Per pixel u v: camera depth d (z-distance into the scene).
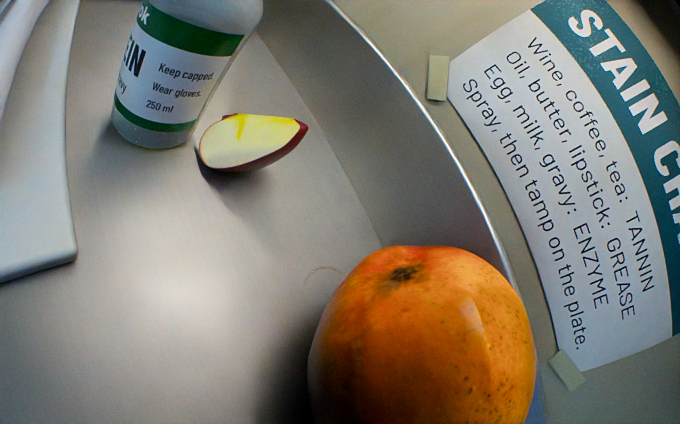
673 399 0.066
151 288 0.127
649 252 0.096
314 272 0.195
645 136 0.074
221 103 0.198
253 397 0.139
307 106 0.272
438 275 0.105
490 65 0.155
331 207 0.231
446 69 0.183
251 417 0.134
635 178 0.095
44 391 0.081
